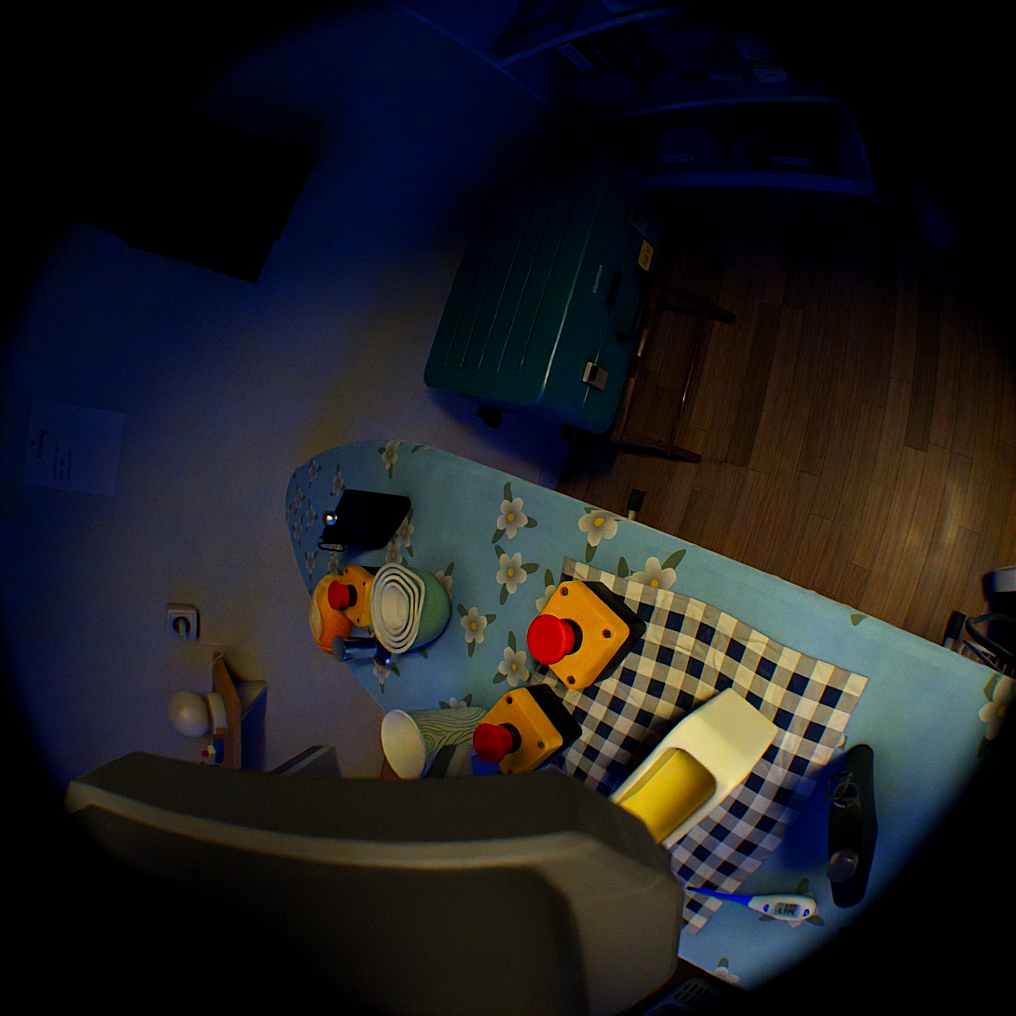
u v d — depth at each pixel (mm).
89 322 590
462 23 773
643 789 322
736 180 1178
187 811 50
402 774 447
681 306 1356
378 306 1027
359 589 626
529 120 1084
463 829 54
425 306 1110
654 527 1371
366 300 1002
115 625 780
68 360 581
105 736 777
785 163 958
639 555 415
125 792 51
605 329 844
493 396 863
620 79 898
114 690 792
